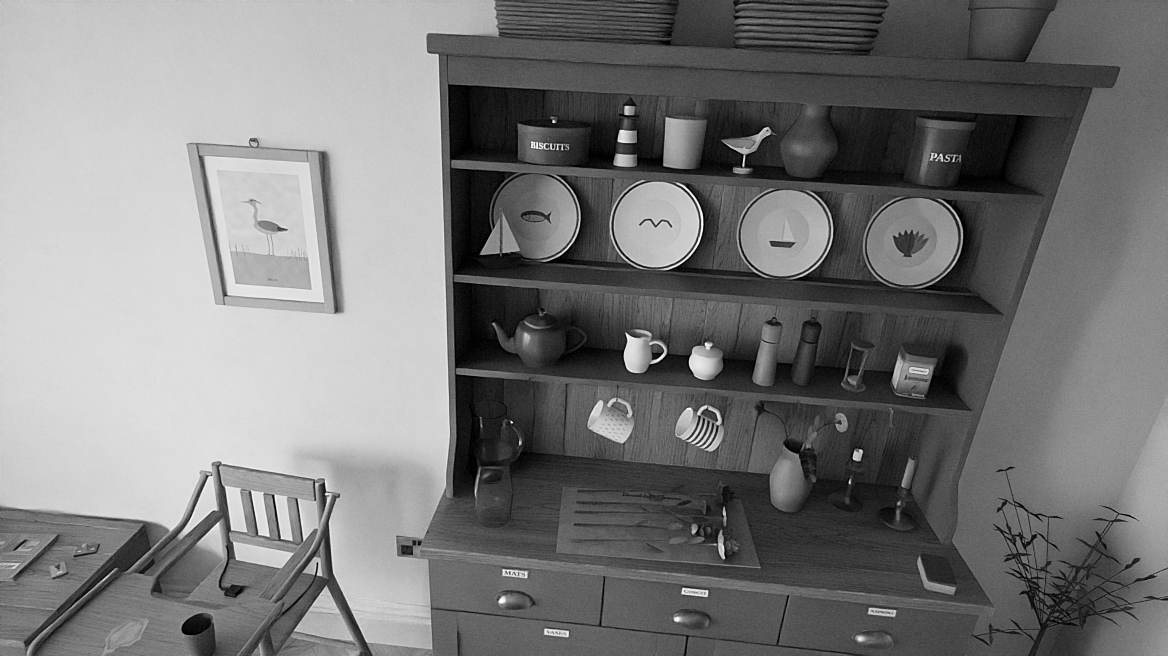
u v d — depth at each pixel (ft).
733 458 6.403
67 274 6.411
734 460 6.410
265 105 5.608
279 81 5.520
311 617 7.848
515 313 6.013
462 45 4.445
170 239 6.169
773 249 5.482
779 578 5.174
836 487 6.296
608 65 4.534
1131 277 5.523
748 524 5.744
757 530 5.678
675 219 5.494
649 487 6.158
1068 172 5.250
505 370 5.573
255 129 5.695
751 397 5.436
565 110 5.285
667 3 4.324
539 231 5.604
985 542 6.664
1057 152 4.529
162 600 5.374
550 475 6.256
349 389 6.635
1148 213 5.316
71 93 5.718
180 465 7.205
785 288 5.307
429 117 5.524
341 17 5.282
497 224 5.303
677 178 4.801
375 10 5.239
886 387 5.615
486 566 5.366
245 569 6.562
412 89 5.448
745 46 4.435
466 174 5.429
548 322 5.537
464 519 5.631
